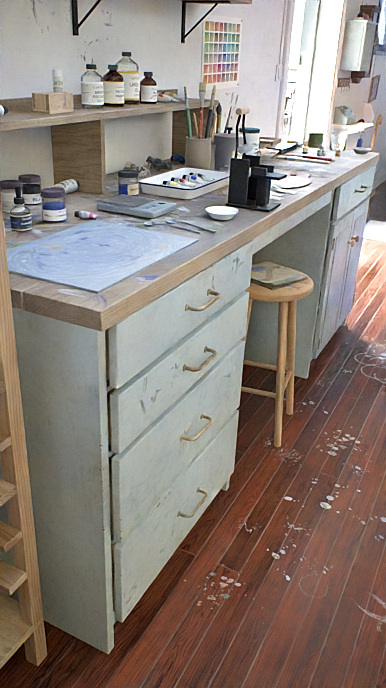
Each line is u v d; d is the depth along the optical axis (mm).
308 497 1950
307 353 2622
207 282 1368
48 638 1449
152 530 1420
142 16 2118
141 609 1534
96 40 1927
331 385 2627
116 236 1378
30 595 1282
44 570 1407
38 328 1109
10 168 1722
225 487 1958
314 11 4185
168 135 2469
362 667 1411
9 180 1559
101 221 1515
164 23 2252
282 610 1548
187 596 1576
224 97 2851
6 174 1713
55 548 1352
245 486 1988
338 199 2335
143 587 1453
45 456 1243
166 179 1975
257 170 1657
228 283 1486
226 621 1511
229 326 1564
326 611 1550
